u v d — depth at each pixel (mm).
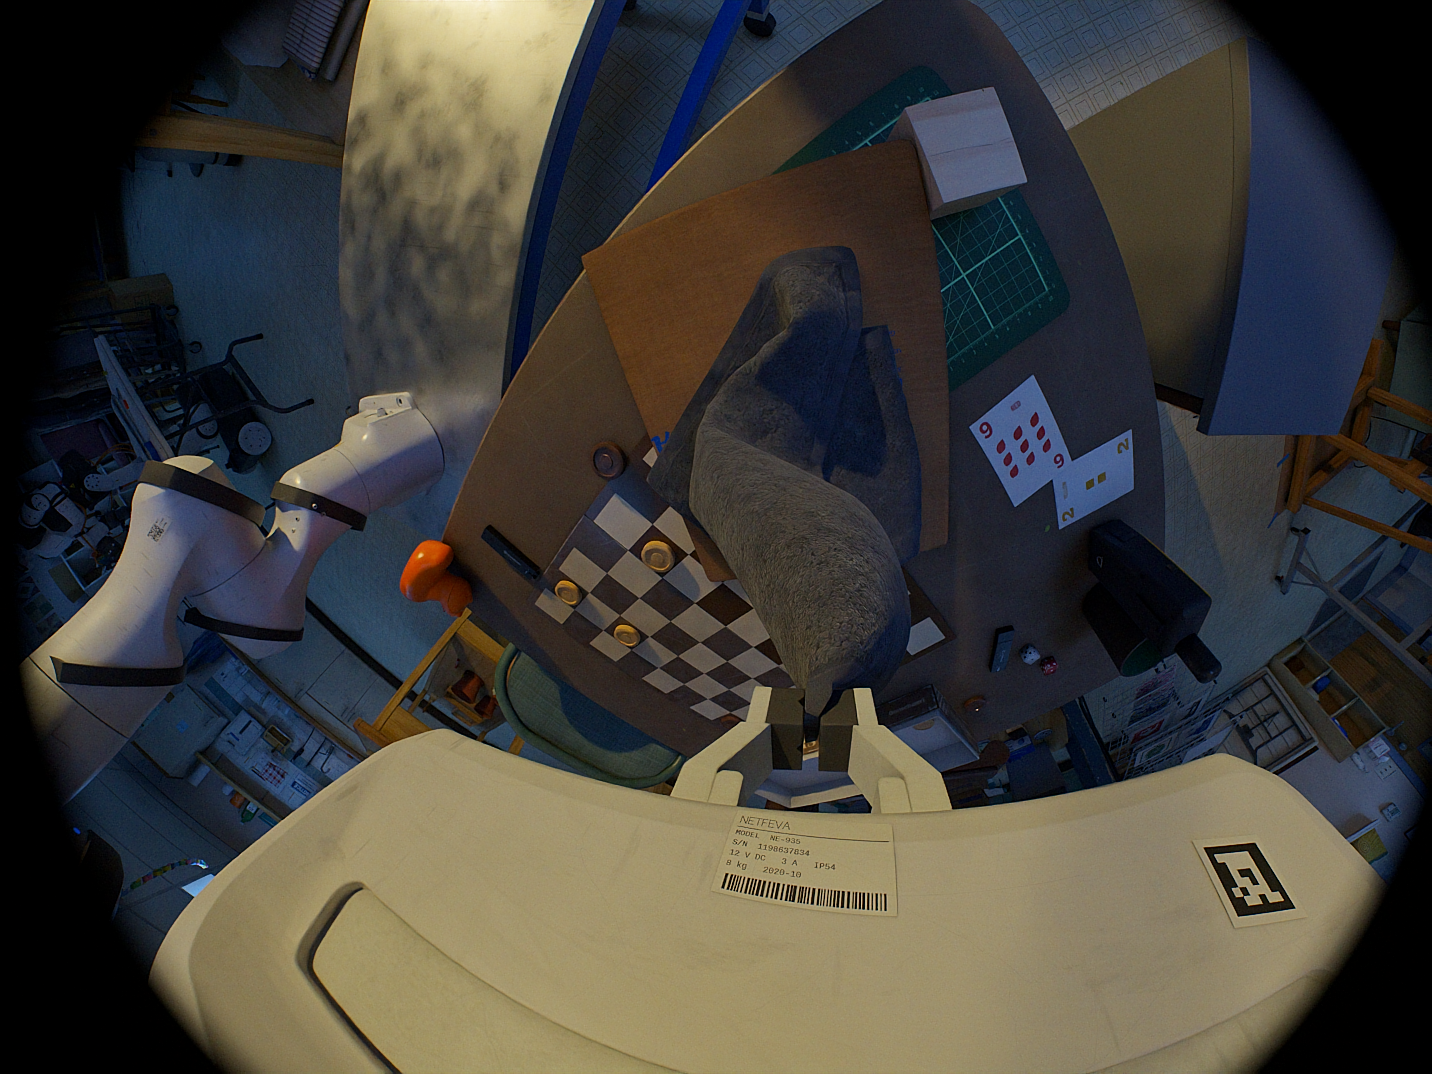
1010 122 101
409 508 529
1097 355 168
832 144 131
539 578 363
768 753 83
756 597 137
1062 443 209
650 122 510
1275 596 894
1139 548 193
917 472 228
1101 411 189
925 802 53
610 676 457
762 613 135
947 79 95
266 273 617
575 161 565
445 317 331
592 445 265
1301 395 106
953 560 285
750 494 151
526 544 336
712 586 332
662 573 330
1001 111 78
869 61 97
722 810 51
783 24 346
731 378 203
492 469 288
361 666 2412
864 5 291
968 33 73
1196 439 674
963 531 268
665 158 444
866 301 180
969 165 98
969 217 141
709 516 171
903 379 205
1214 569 914
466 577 385
